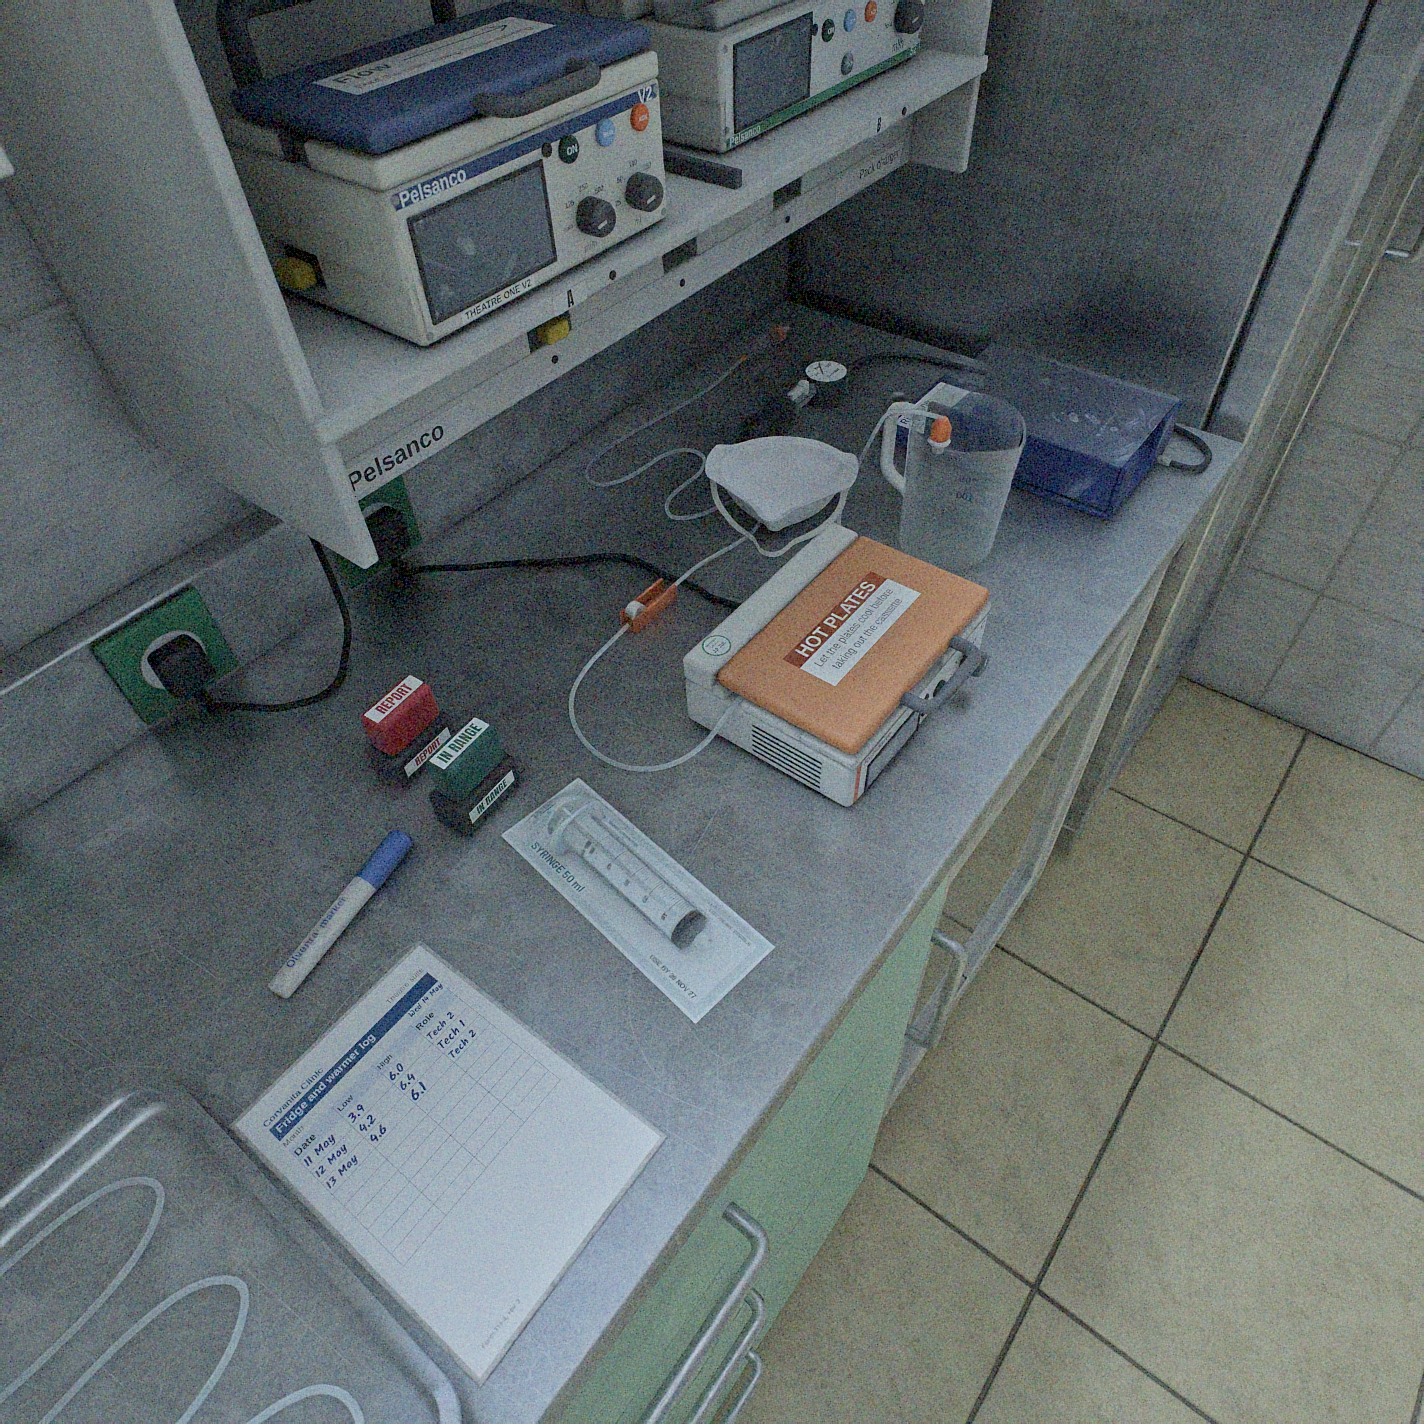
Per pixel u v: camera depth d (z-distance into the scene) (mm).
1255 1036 1487
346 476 546
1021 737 739
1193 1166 1367
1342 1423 1169
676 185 714
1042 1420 1182
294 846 696
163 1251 520
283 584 816
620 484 977
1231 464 965
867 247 1144
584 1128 556
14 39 457
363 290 557
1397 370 1427
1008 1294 1271
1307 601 1726
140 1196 539
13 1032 610
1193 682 1983
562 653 818
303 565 823
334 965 632
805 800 707
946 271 1101
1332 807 1762
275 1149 555
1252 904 1637
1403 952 1569
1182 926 1615
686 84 722
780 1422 1190
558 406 984
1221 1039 1486
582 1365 483
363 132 476
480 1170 543
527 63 537
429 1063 585
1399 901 1631
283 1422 468
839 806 702
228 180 427
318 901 665
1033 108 943
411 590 880
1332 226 851
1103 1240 1309
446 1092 573
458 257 543
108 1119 553
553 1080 575
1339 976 1546
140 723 767
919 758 729
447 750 664
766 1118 570
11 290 601
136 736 769
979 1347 1234
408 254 517
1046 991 1548
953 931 1470
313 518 587
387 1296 505
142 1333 495
